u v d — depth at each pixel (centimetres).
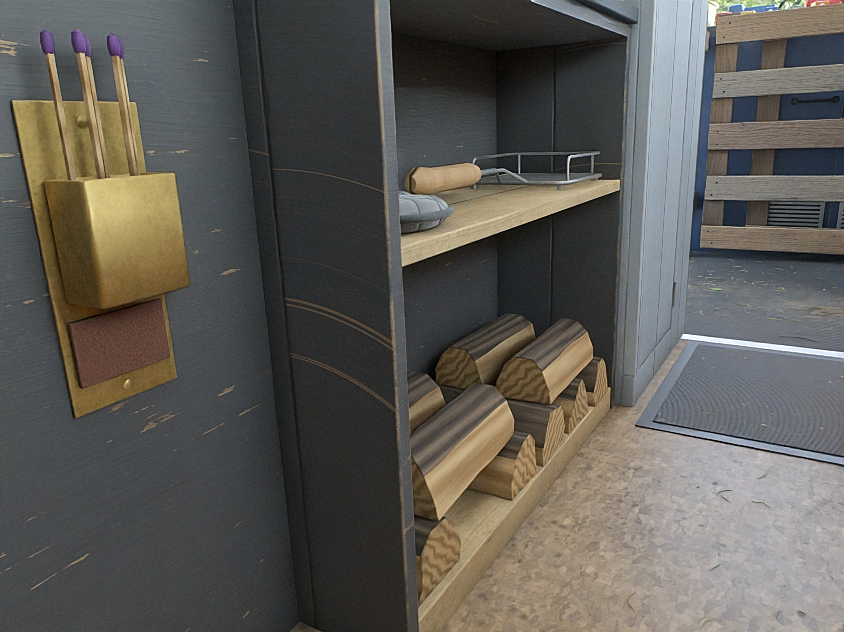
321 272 51.7
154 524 48.5
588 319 108.1
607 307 105.9
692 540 74.8
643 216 101.6
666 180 113.7
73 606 43.6
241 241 52.7
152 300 45.5
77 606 43.9
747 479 87.0
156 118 44.9
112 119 41.8
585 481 88.2
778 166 218.5
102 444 44.1
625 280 105.4
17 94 37.1
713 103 214.7
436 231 56.3
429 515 62.2
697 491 84.7
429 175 70.0
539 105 103.3
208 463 52.3
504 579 69.7
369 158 46.6
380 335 50.2
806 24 195.5
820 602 64.5
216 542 54.0
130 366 44.5
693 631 61.5
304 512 60.2
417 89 86.5
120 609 46.8
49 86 38.6
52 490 41.5
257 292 54.9
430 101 89.6
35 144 38.0
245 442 55.6
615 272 103.7
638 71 96.5
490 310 114.0
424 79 87.7
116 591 46.3
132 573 47.3
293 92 48.6
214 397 52.1
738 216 228.6
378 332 50.2
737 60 217.0
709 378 119.9
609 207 101.6
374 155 46.3
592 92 98.6
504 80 105.3
